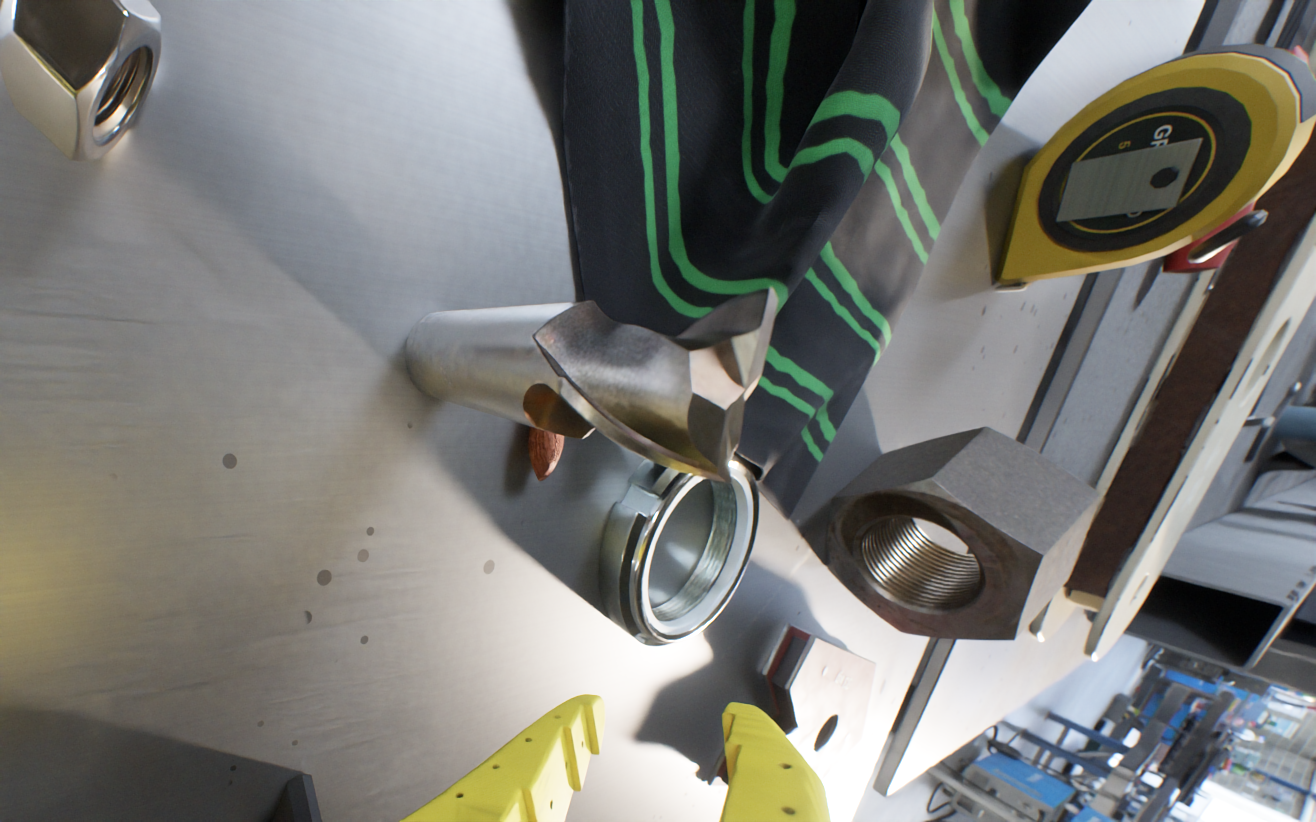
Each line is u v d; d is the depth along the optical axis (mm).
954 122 199
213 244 103
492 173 124
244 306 109
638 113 136
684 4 132
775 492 225
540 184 131
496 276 134
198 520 119
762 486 219
